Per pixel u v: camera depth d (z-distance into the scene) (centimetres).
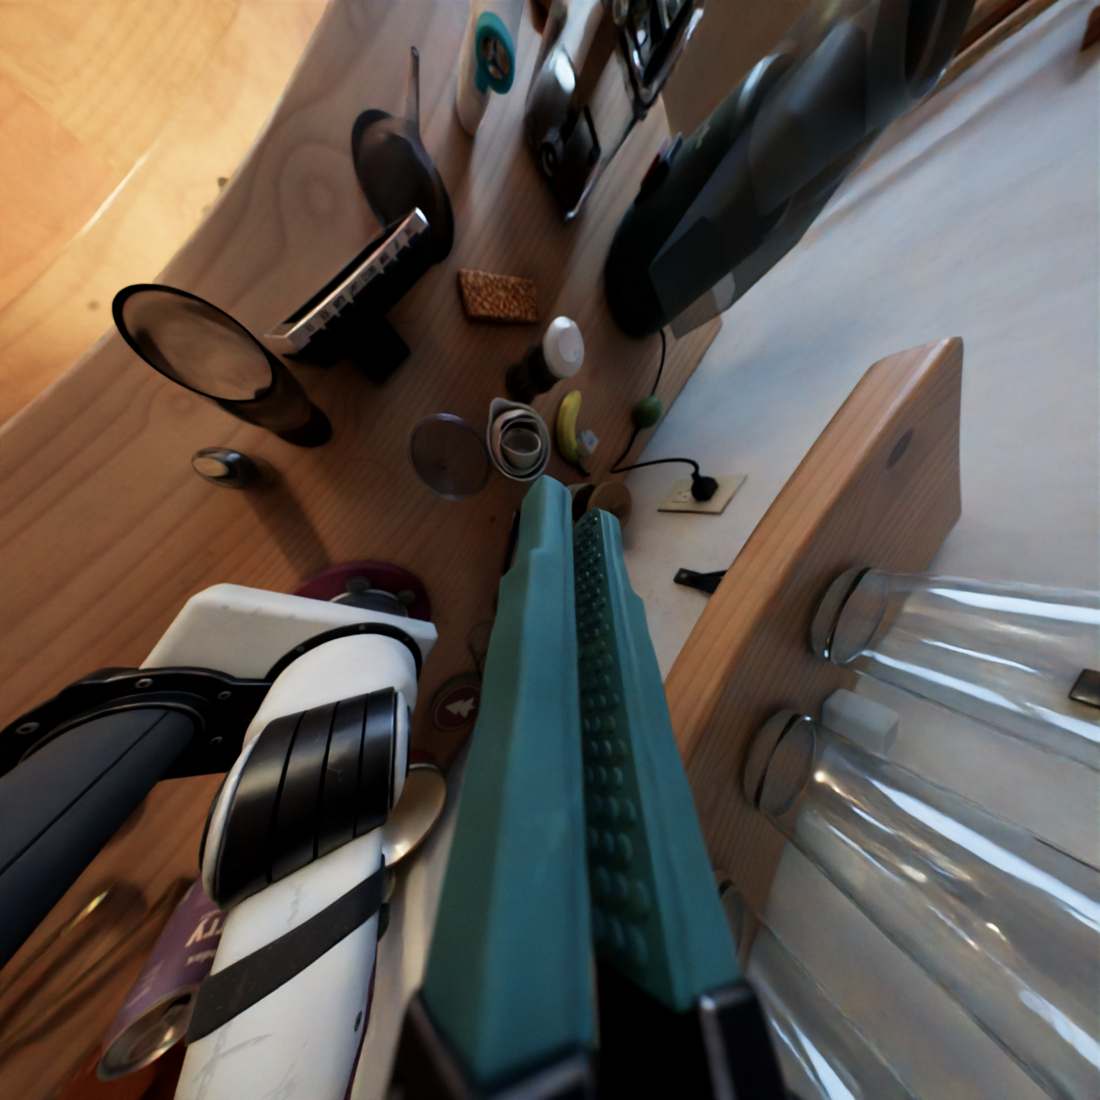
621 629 7.3
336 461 40.7
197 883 43.7
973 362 35.6
